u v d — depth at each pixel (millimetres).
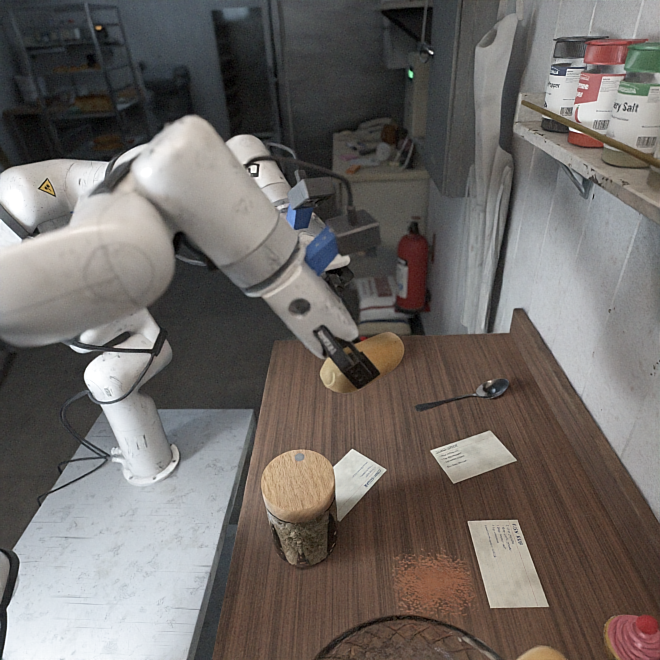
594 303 782
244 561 684
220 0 5004
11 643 767
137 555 885
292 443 870
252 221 383
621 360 710
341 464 822
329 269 594
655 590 611
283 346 1131
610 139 544
